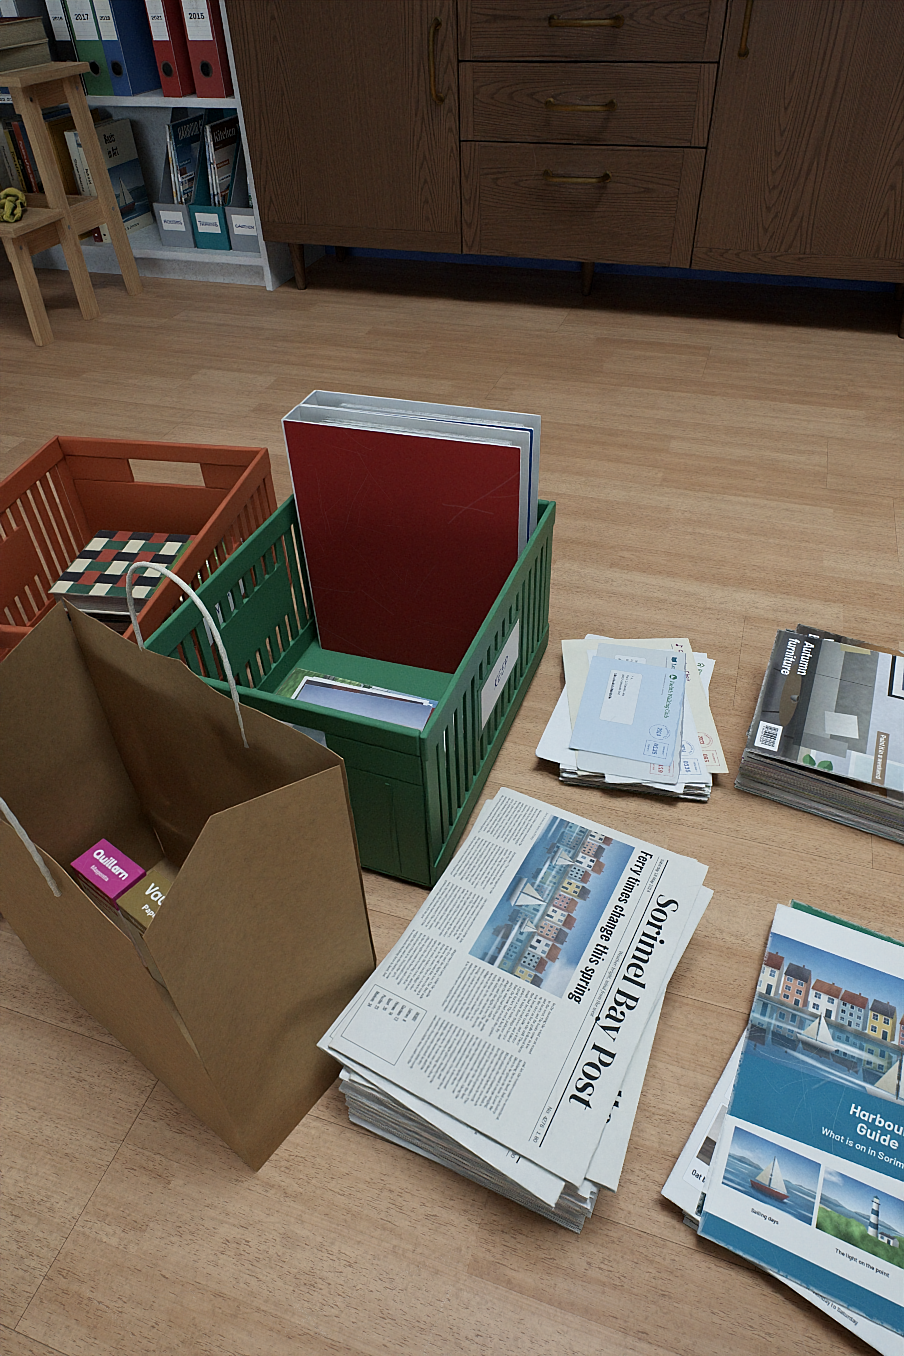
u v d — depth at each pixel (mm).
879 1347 556
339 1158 674
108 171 2316
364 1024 649
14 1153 684
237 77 1922
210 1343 589
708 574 1248
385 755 741
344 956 659
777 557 1275
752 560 1271
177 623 847
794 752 872
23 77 1797
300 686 987
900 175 1657
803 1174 631
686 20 1611
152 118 2401
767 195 1746
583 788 951
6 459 1588
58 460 1158
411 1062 626
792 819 910
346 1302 604
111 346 2001
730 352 1863
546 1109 599
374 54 1809
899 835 875
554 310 2092
